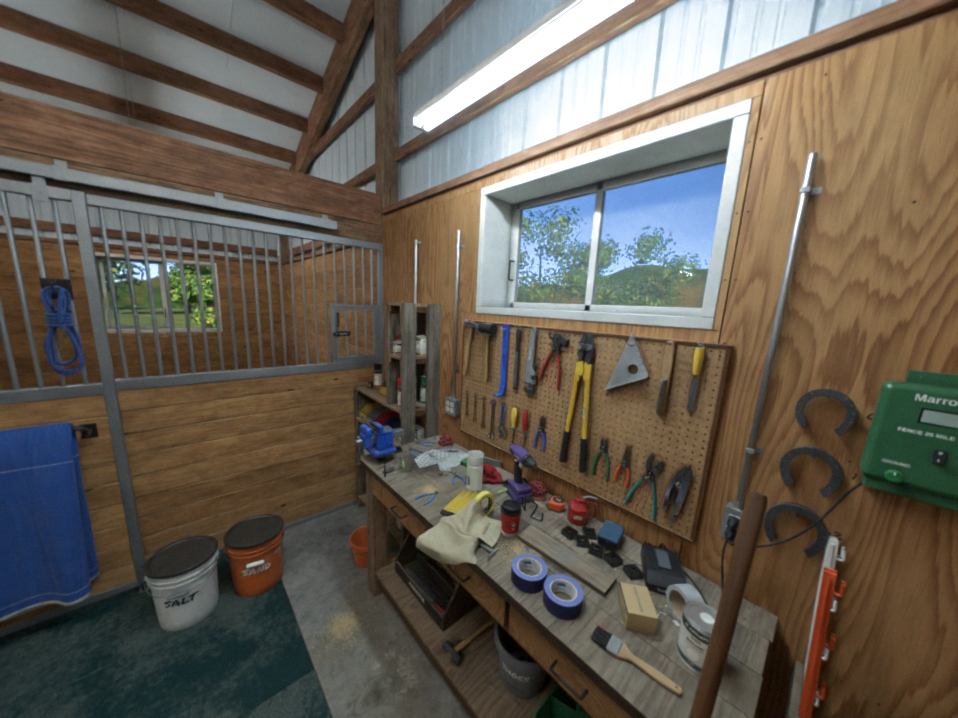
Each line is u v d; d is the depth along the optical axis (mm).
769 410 990
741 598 648
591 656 866
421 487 1632
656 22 1269
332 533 2560
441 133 2184
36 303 3797
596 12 903
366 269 2980
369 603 1980
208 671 1574
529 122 1747
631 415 1280
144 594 1958
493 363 1826
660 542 1265
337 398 2679
